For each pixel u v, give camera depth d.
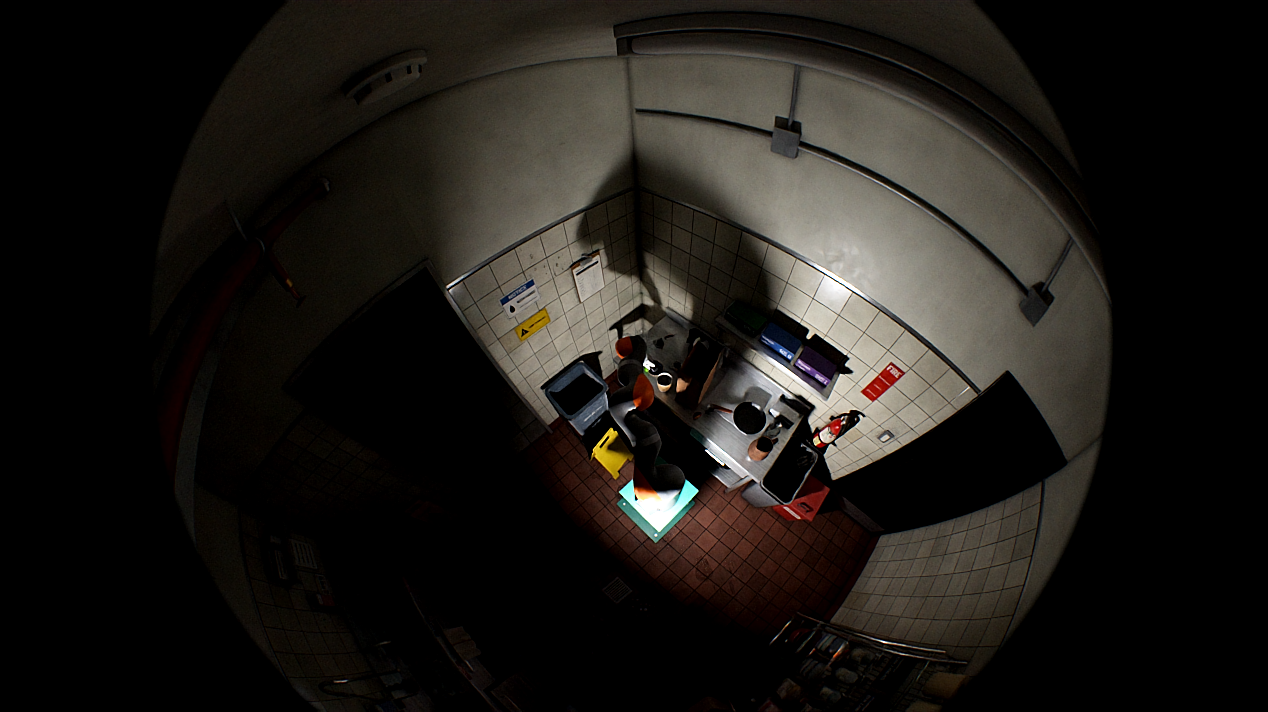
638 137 1.373
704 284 1.767
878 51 0.118
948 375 0.736
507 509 2.170
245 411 0.441
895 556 1.134
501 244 1.267
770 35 0.203
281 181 0.297
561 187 1.313
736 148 1.033
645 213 1.760
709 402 1.803
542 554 1.924
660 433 2.577
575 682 1.149
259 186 0.166
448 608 1.492
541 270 1.542
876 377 1.101
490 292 1.377
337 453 0.992
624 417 1.247
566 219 1.467
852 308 1.054
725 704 0.851
